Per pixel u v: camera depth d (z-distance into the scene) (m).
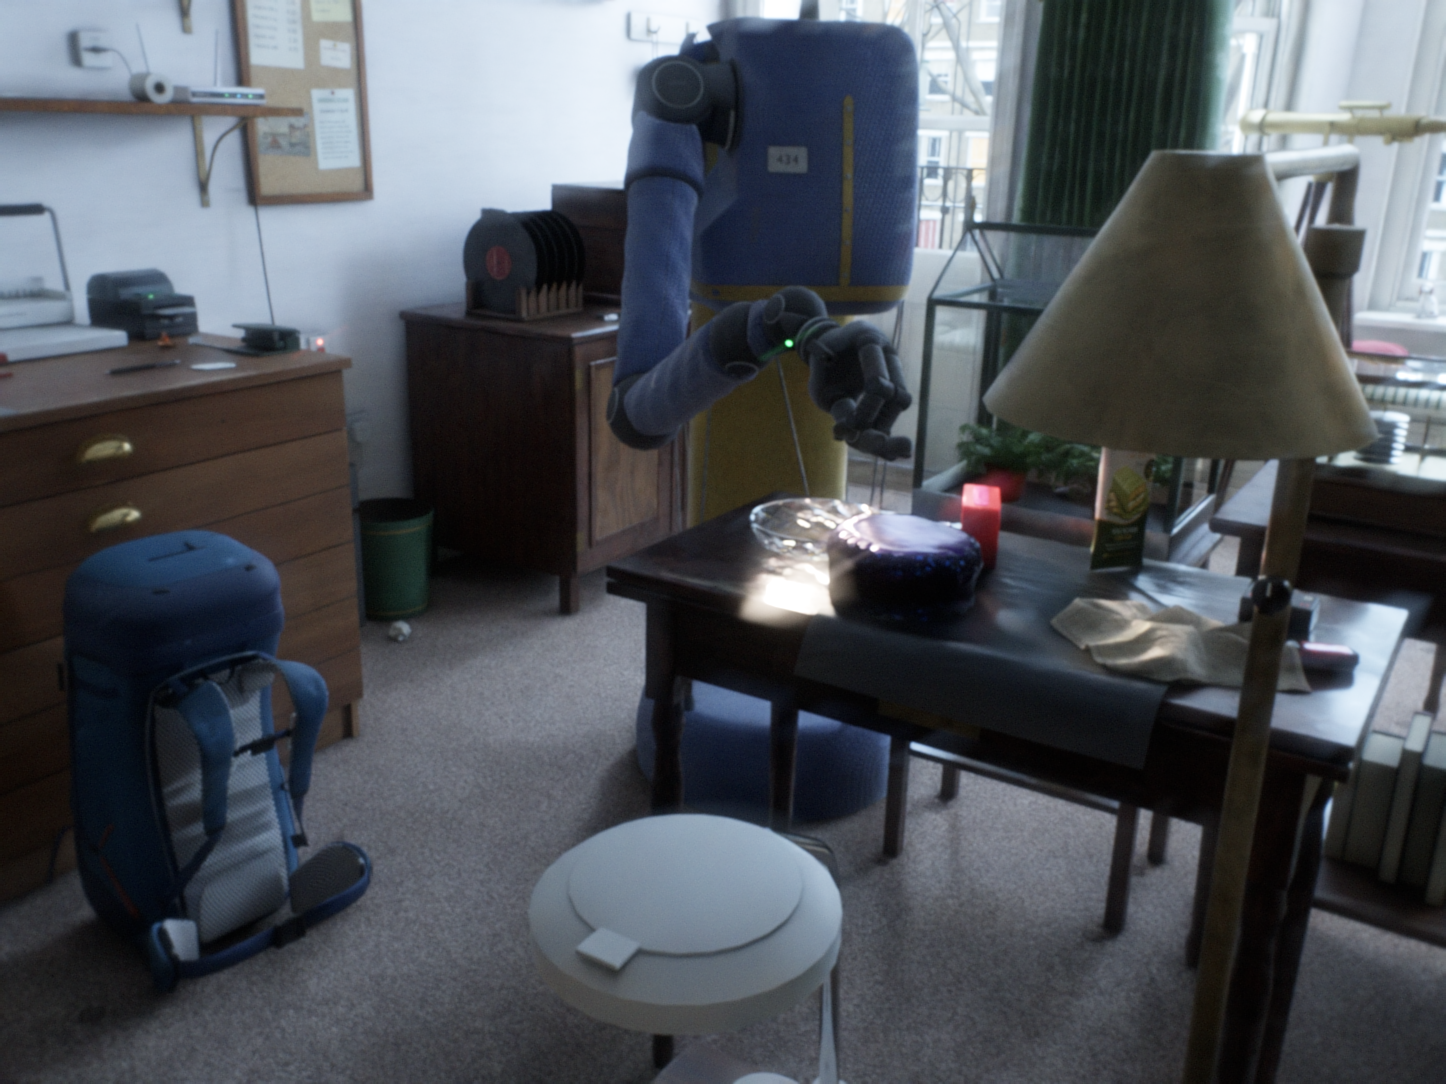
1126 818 2.124
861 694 1.507
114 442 2.141
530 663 3.165
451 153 3.604
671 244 2.118
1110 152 3.944
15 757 2.121
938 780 2.666
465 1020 1.936
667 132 2.157
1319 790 1.570
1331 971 2.111
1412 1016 2.014
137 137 2.830
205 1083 1.806
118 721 1.932
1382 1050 1.939
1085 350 0.494
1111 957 2.125
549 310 3.460
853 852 2.398
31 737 2.138
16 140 2.621
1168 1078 1.865
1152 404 0.475
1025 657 1.361
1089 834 2.484
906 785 2.354
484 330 3.352
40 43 2.627
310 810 2.490
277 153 3.119
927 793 2.614
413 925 2.153
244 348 2.539
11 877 2.192
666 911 0.630
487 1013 1.952
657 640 1.643
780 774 1.994
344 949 2.089
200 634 1.925
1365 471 1.819
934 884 2.307
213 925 2.051
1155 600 1.545
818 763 2.463
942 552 1.461
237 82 3.009
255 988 1.995
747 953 0.611
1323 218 4.579
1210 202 0.484
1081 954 2.129
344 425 2.565
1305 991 2.061
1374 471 1.813
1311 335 0.484
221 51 2.961
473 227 3.421
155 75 2.596
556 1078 1.827
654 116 2.179
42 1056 1.851
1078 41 3.934
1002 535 1.751
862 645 1.426
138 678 1.894
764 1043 1.905
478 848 2.378
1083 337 0.498
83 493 2.132
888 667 1.406
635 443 2.039
